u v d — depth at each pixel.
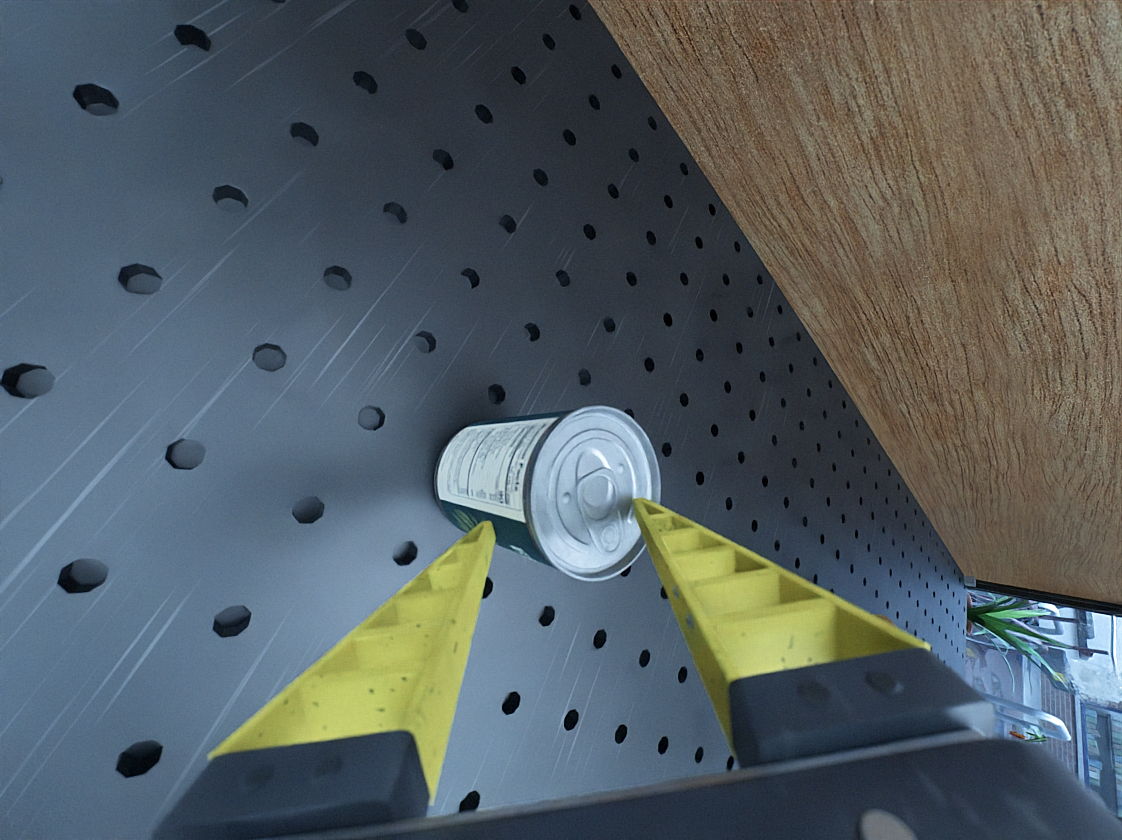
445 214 0.240
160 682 0.152
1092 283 0.350
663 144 0.375
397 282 0.220
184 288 0.167
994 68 0.269
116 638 0.147
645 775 0.295
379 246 0.215
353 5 0.218
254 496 0.175
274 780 0.069
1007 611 1.629
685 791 0.057
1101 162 0.285
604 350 0.307
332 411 0.196
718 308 0.405
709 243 0.406
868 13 0.273
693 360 0.373
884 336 0.486
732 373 0.410
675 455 0.346
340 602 0.191
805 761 0.064
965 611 0.920
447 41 0.250
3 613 0.132
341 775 0.068
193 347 0.167
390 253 0.219
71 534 0.142
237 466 0.172
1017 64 0.263
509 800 0.231
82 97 0.158
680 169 0.388
